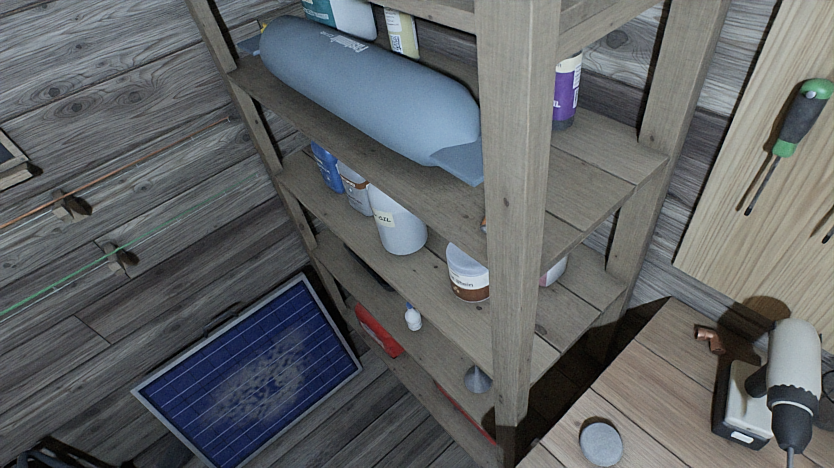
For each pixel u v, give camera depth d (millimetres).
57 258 1252
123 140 1209
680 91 665
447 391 1283
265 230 1670
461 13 400
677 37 625
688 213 823
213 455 1635
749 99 619
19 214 1138
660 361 869
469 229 683
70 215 1083
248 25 1272
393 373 1911
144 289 1467
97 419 1597
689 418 790
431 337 1411
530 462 777
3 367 1298
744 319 858
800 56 547
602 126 819
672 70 656
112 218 1291
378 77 749
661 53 655
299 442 1764
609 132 804
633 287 1035
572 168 749
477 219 695
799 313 740
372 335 1895
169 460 1746
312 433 1776
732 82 643
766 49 571
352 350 2015
